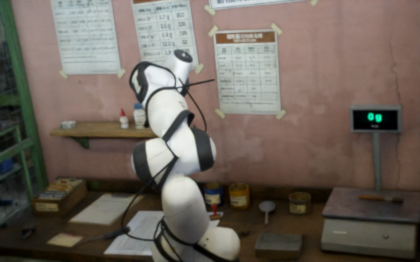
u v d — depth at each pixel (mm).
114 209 2546
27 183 4624
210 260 1644
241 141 2456
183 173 1492
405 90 2157
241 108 2405
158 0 2390
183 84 1822
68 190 2637
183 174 1489
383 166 2273
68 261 2256
